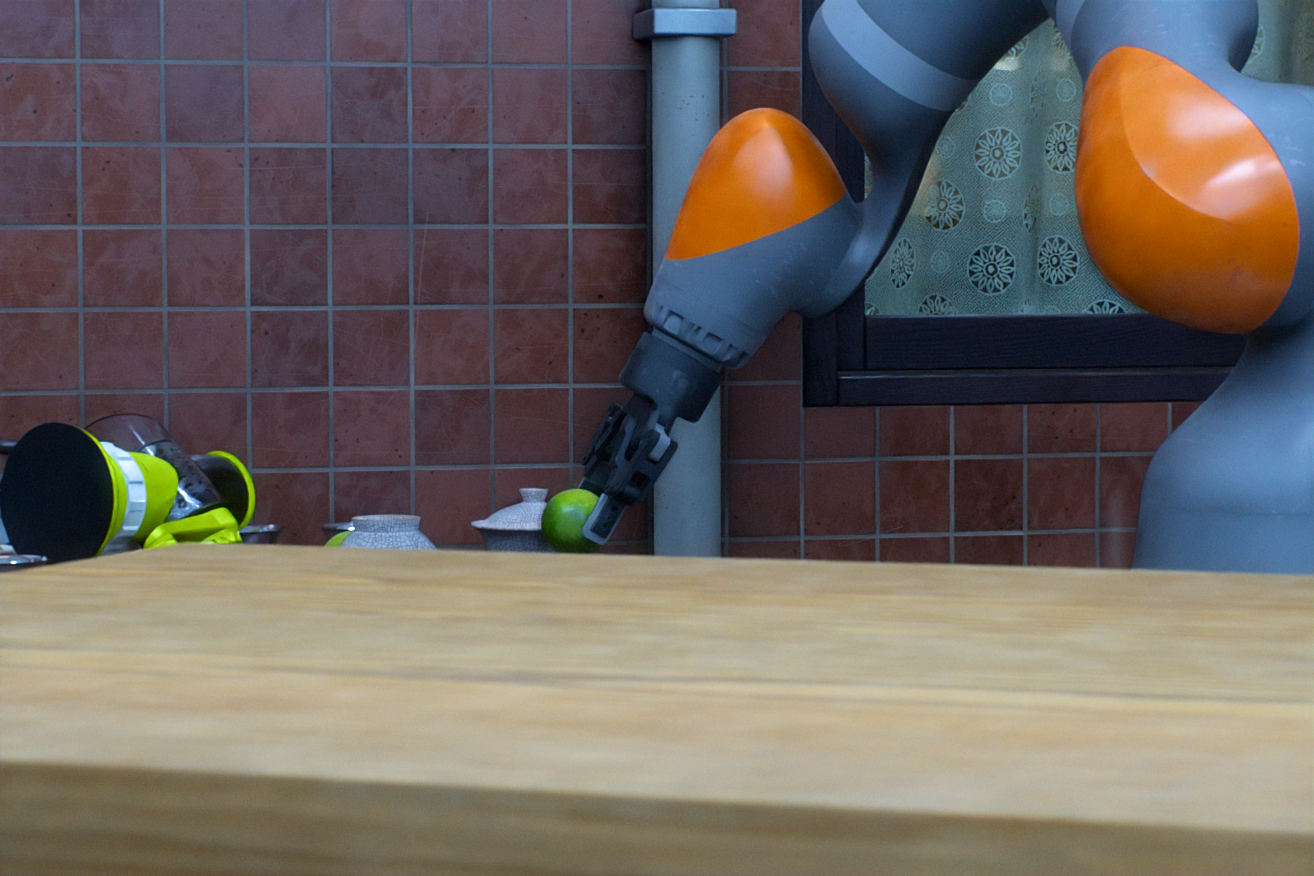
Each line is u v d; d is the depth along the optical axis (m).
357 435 2.979
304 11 2.948
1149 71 2.169
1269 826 0.622
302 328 2.962
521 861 0.673
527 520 2.892
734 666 0.867
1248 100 2.131
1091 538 3.162
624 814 0.665
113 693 0.818
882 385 3.116
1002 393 3.147
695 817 0.660
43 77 2.894
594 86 3.018
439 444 2.999
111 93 2.910
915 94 2.503
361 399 2.979
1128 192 2.113
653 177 2.988
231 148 2.938
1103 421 3.159
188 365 2.938
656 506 3.001
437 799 0.679
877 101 2.506
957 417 3.122
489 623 0.972
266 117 2.945
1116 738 0.734
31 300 2.901
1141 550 2.185
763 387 3.073
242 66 2.937
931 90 2.503
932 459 3.118
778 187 2.574
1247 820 0.627
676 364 2.605
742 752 0.716
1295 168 2.101
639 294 3.038
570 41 3.011
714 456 2.993
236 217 2.942
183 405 2.939
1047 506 3.149
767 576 1.113
